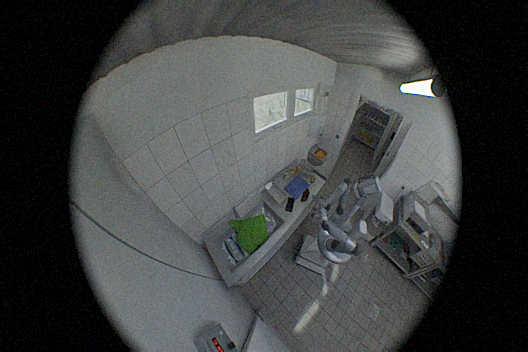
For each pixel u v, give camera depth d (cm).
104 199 21.1
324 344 92.7
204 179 93.8
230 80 67.9
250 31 50.1
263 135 125.5
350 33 41.5
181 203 86.0
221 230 130.7
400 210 127.0
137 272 24.2
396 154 130.1
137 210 42.4
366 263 159.8
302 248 176.7
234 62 62.1
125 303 12.6
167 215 79.4
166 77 40.6
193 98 58.0
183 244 83.1
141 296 19.7
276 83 95.1
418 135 87.3
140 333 10.7
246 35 54.3
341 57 104.4
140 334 10.4
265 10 29.3
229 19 31.6
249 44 59.8
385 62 66.4
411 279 106.4
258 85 84.7
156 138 52.1
